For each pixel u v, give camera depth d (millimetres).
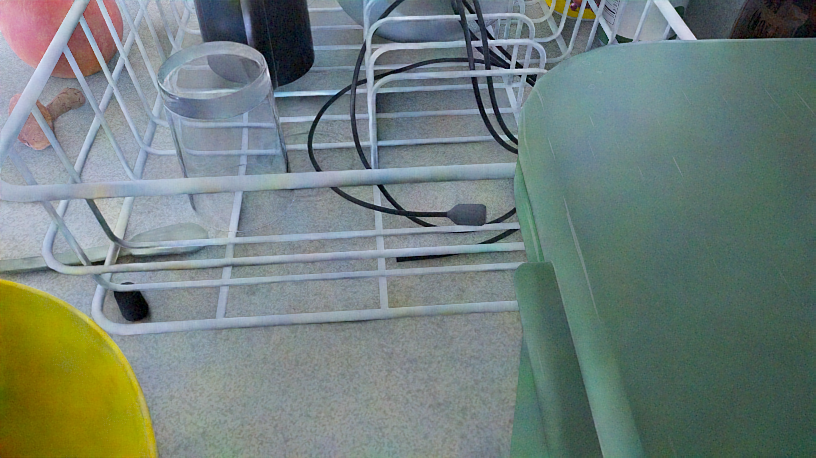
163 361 332
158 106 442
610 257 118
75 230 394
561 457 97
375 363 332
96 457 258
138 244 356
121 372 225
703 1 519
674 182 132
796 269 116
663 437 94
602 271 116
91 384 252
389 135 460
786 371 102
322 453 299
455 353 337
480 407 316
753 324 108
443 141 421
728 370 102
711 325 108
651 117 147
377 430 307
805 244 121
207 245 387
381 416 312
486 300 360
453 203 413
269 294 362
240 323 320
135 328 317
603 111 148
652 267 116
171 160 440
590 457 96
